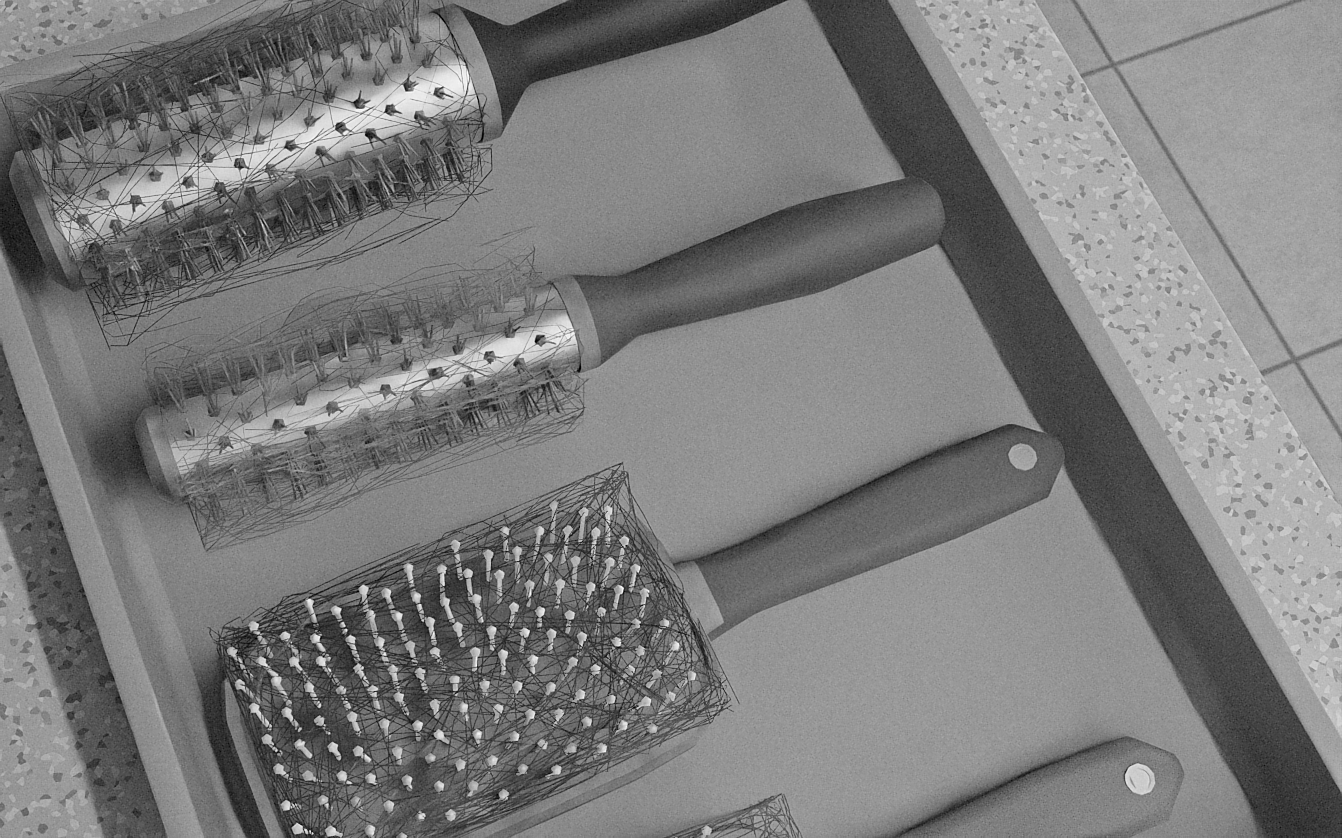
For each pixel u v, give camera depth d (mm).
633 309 509
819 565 503
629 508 519
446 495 517
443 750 470
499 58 522
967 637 512
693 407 533
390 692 456
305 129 495
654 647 467
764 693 501
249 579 502
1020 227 530
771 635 508
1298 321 1601
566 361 485
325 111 506
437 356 485
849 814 490
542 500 479
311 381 487
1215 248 1624
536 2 583
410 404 493
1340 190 1659
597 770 475
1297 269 1622
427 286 542
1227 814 498
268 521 509
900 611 514
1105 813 482
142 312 523
